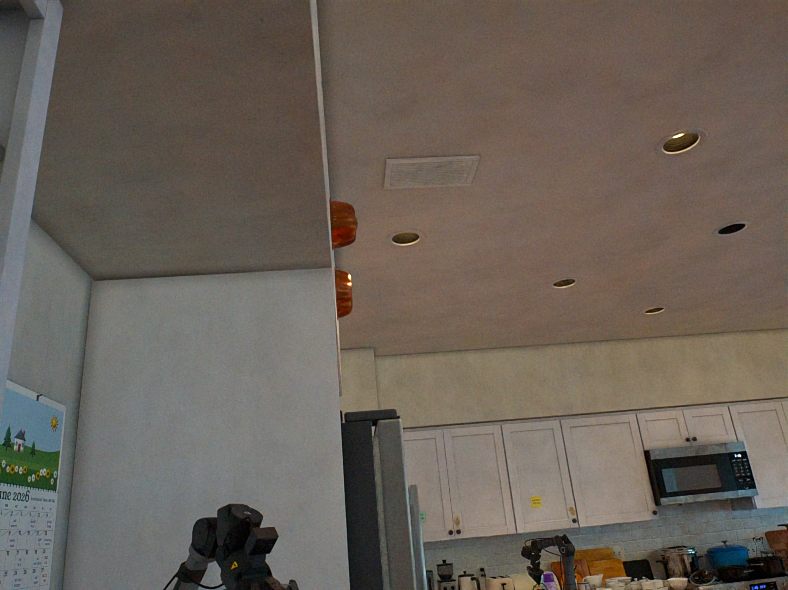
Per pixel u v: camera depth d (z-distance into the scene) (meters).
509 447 4.575
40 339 1.365
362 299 3.575
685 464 4.524
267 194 1.346
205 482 1.492
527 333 4.522
